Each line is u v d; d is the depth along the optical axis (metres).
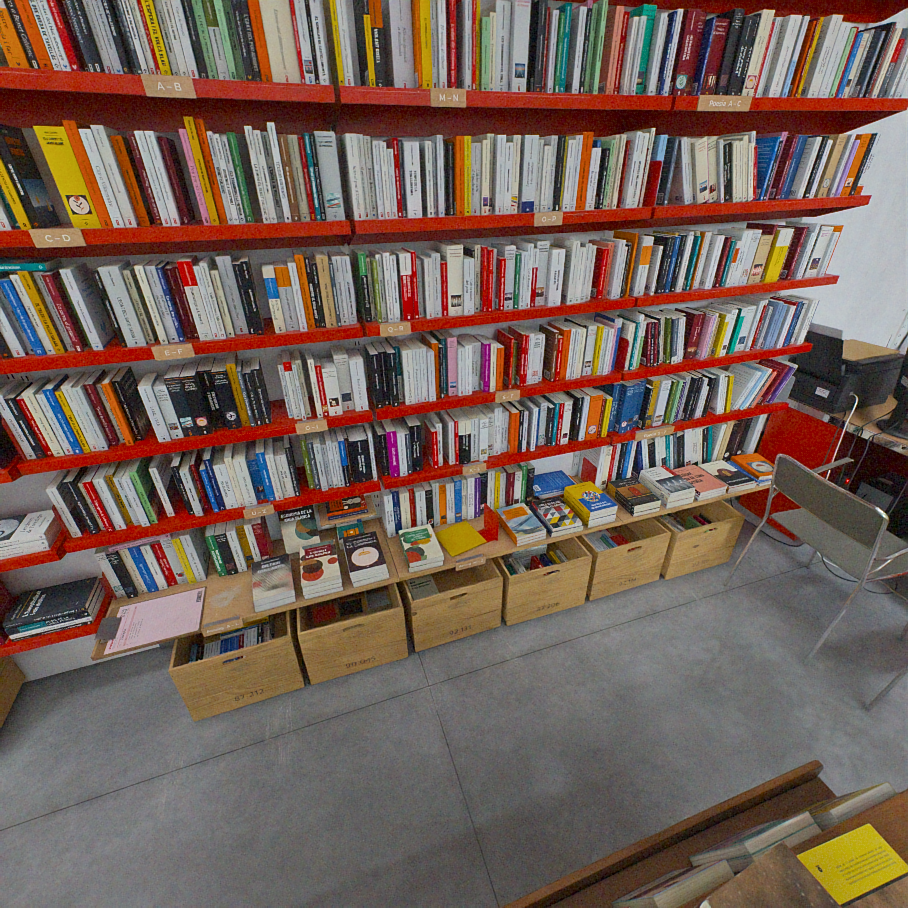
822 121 1.946
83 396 1.361
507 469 2.114
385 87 1.231
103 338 1.341
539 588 2.127
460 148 1.371
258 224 1.282
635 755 1.711
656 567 2.366
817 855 0.694
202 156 1.196
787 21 1.510
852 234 2.302
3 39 1.013
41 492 1.668
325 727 1.812
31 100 1.207
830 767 1.677
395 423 1.830
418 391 1.699
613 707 1.863
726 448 2.500
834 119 1.959
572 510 2.189
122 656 2.103
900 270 2.527
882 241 2.387
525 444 1.987
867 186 2.194
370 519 2.185
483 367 1.748
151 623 1.674
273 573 1.794
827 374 2.352
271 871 1.447
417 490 1.991
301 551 1.869
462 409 1.912
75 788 1.657
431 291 1.539
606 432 2.098
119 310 1.295
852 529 1.765
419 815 1.561
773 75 1.573
